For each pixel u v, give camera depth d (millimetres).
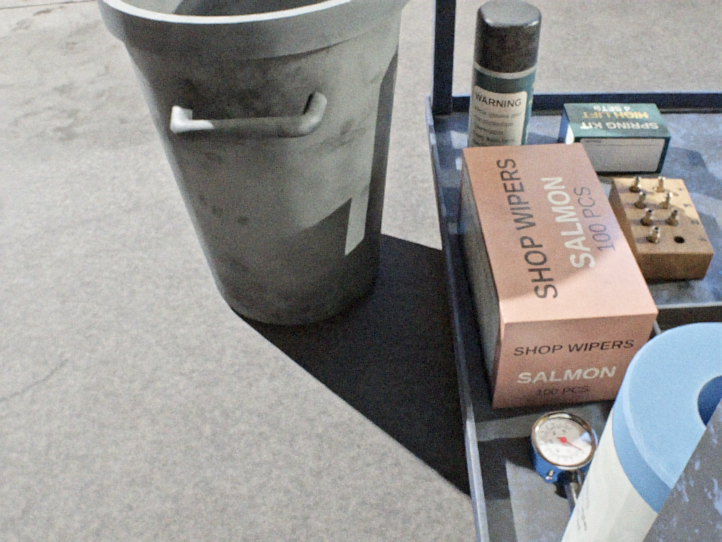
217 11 820
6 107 1294
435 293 910
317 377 819
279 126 582
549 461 555
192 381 820
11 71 1400
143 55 621
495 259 599
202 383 818
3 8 1647
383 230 1001
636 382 303
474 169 691
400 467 732
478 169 691
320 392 804
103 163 1145
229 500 709
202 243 822
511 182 675
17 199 1085
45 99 1308
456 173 878
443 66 923
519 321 549
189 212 794
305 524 689
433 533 678
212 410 790
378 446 751
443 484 716
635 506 293
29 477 731
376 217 825
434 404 787
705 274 728
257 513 698
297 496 711
